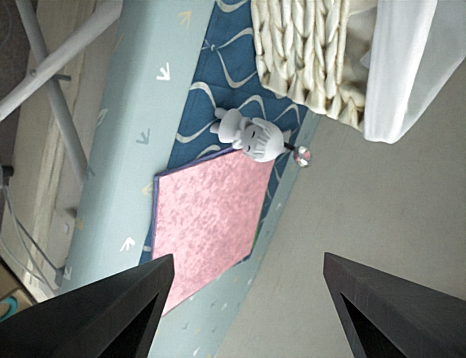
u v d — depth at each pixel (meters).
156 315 0.124
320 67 0.293
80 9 0.872
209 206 0.382
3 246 1.103
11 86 1.005
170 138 0.301
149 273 0.116
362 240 0.538
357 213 0.540
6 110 0.676
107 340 0.089
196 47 0.279
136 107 0.260
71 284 0.303
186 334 0.489
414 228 0.497
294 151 0.434
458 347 0.067
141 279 0.110
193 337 0.511
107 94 0.263
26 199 1.058
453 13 0.370
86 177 0.283
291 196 0.599
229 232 0.443
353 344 0.114
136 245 0.326
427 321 0.077
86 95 0.903
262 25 0.308
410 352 0.080
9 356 0.068
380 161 0.517
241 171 0.402
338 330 0.566
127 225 0.306
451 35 0.360
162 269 0.129
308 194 0.582
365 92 0.280
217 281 0.493
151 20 0.240
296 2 0.271
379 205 0.521
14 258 1.063
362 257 0.539
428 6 0.204
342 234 0.554
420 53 0.225
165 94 0.276
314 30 0.279
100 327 0.085
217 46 0.295
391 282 0.102
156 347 0.439
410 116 0.300
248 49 0.328
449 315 0.080
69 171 0.963
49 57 0.570
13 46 0.967
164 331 0.437
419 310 0.083
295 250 0.600
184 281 0.409
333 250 0.564
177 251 0.371
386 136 0.280
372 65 0.250
